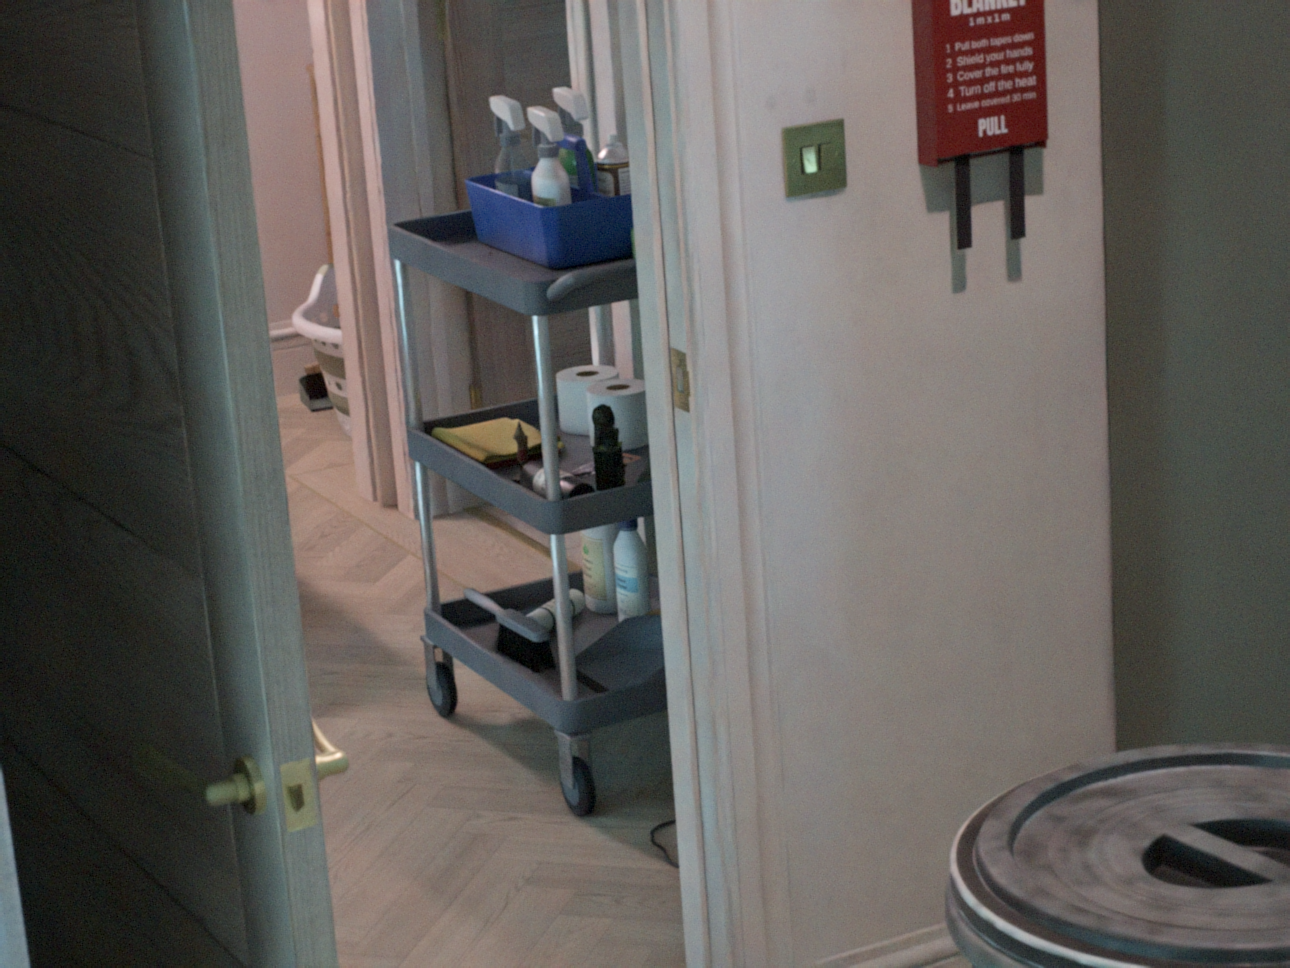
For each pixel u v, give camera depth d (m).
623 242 4.900
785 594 3.727
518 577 6.068
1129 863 2.815
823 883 3.861
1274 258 3.500
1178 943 2.614
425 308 6.386
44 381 2.762
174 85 2.290
